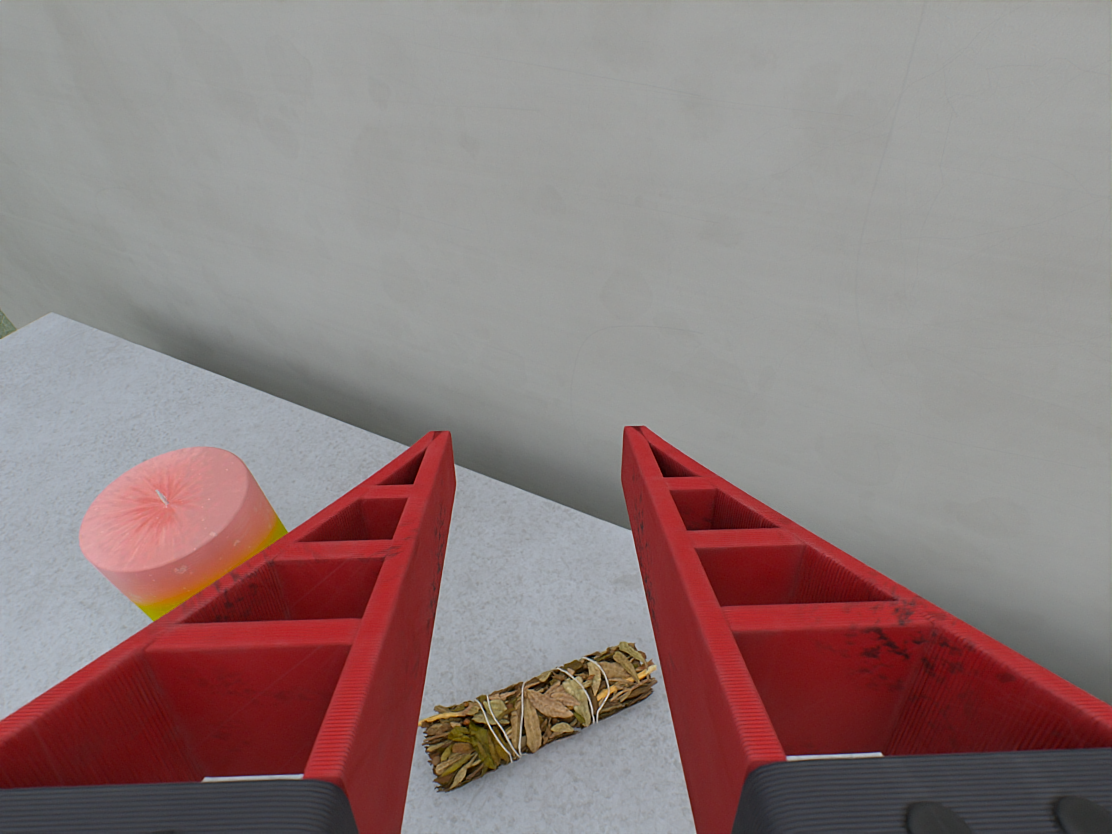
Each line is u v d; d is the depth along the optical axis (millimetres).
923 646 63
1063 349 222
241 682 62
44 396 461
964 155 198
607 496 421
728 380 305
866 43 192
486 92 266
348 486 381
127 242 519
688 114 232
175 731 65
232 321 520
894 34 187
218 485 252
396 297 390
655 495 86
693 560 71
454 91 273
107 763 59
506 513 360
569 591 320
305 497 376
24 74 429
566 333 338
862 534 329
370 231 361
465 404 431
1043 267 208
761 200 239
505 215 305
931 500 293
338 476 388
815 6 192
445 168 304
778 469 328
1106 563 270
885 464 292
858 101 203
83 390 464
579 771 258
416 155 307
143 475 258
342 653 61
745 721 50
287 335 490
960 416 258
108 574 228
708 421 329
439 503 95
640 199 264
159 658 60
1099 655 305
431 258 351
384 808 58
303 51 299
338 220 369
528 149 274
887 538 322
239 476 255
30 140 485
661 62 224
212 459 263
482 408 425
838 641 62
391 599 66
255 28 304
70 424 436
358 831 50
